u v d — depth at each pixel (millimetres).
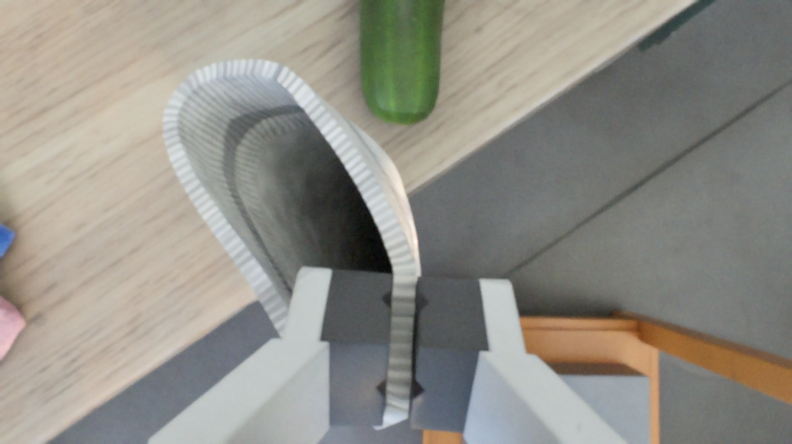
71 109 313
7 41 313
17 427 305
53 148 311
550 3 322
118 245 310
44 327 307
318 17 318
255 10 318
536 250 1221
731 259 1232
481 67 320
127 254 310
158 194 312
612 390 962
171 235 311
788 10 1258
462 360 81
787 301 1231
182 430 65
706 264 1230
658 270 1226
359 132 146
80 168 311
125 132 313
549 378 76
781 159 1244
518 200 1224
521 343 81
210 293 310
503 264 1218
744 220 1236
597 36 322
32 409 305
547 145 1231
